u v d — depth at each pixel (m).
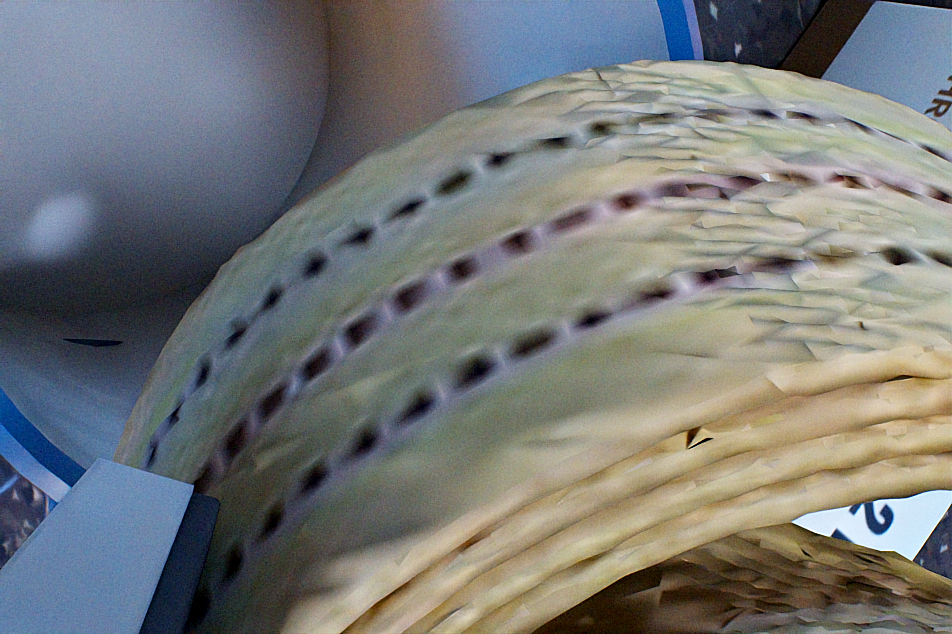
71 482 0.162
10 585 0.101
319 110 0.261
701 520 0.107
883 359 0.104
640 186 0.126
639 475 0.104
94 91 0.246
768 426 0.105
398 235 0.133
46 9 0.241
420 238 0.131
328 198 0.143
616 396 0.106
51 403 0.191
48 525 0.109
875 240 0.118
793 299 0.110
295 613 0.106
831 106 0.143
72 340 0.234
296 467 0.118
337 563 0.107
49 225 0.247
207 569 0.119
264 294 0.138
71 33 0.243
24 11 0.239
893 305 0.110
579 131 0.136
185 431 0.136
